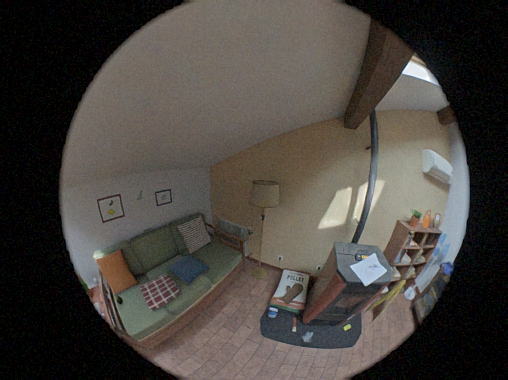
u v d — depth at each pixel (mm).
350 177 1030
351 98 567
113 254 339
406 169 655
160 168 1023
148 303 313
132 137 360
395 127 628
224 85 392
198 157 1231
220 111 594
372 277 411
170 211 1273
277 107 709
